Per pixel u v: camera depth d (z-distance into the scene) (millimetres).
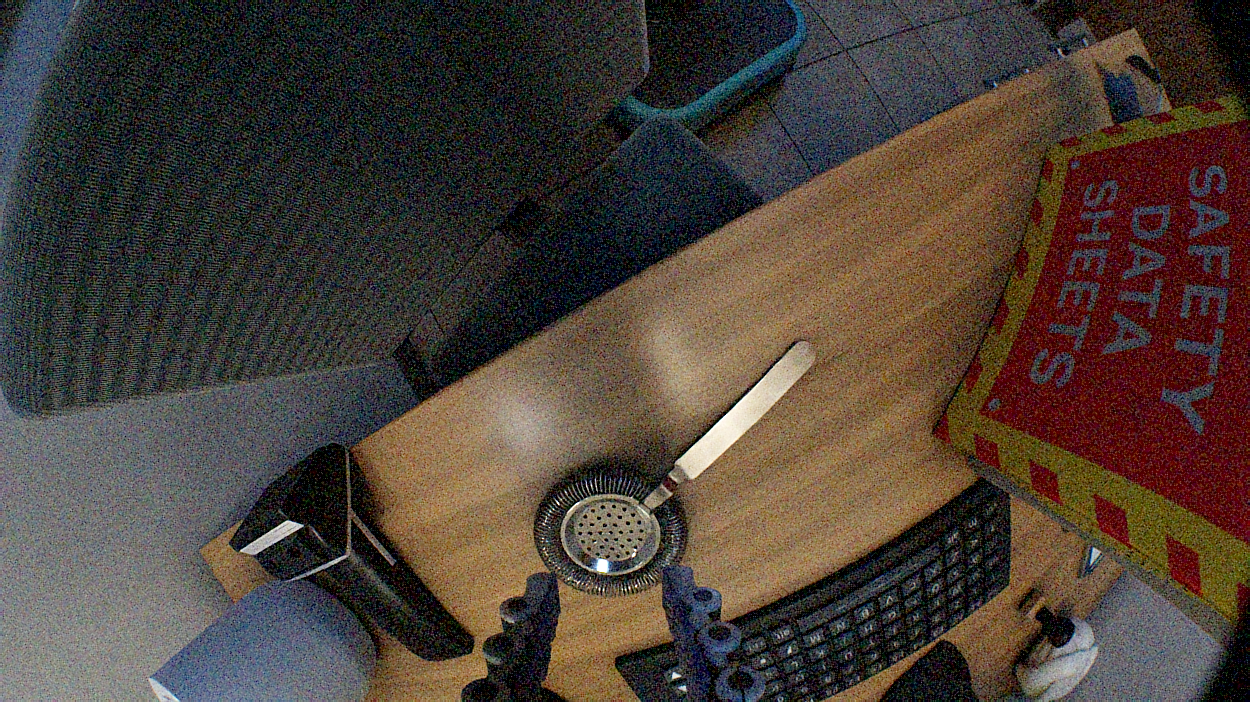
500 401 223
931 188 178
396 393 857
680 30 610
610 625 240
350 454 241
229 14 68
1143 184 65
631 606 236
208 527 331
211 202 118
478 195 288
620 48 253
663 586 162
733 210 445
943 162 174
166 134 80
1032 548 198
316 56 110
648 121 447
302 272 199
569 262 474
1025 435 127
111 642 144
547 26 187
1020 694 202
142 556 231
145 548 239
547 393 220
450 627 243
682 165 443
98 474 219
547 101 252
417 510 241
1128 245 80
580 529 227
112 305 97
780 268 197
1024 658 214
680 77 627
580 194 465
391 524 245
